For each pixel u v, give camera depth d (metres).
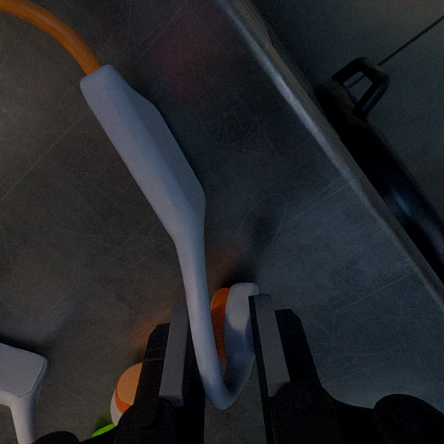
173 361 0.098
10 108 0.112
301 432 0.075
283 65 0.119
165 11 0.098
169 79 0.107
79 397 0.184
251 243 0.134
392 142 1.053
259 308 0.113
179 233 0.103
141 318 0.155
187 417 0.091
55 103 0.111
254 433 0.196
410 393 0.175
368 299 0.146
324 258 0.137
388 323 0.152
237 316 0.124
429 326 0.153
